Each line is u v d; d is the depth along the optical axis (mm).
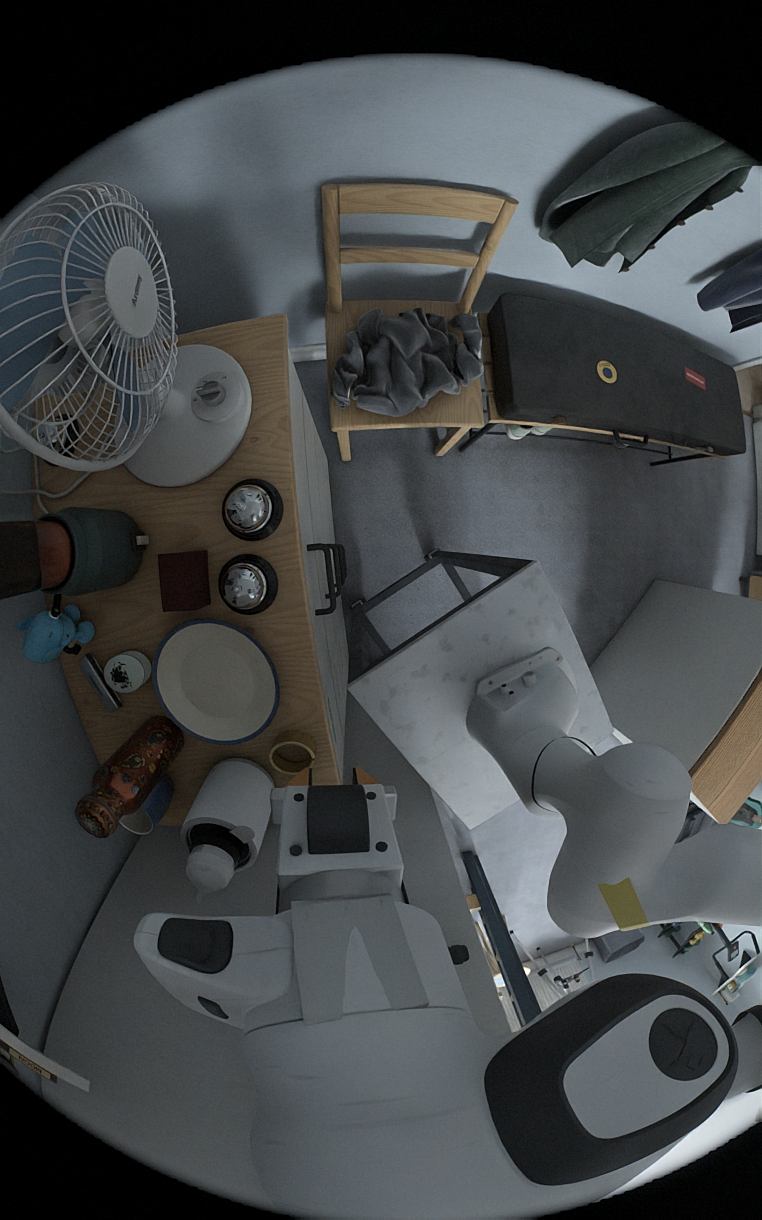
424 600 1439
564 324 722
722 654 1061
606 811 272
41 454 127
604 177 211
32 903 243
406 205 384
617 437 905
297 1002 73
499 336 748
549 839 1981
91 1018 175
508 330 714
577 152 197
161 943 83
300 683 502
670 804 241
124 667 419
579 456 1366
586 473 1392
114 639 436
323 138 192
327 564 562
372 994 78
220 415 354
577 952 2524
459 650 581
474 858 1880
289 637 482
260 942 94
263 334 358
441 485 1322
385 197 358
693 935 1968
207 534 425
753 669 918
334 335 738
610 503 1447
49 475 346
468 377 741
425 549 1383
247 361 367
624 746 304
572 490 1405
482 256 539
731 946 1448
